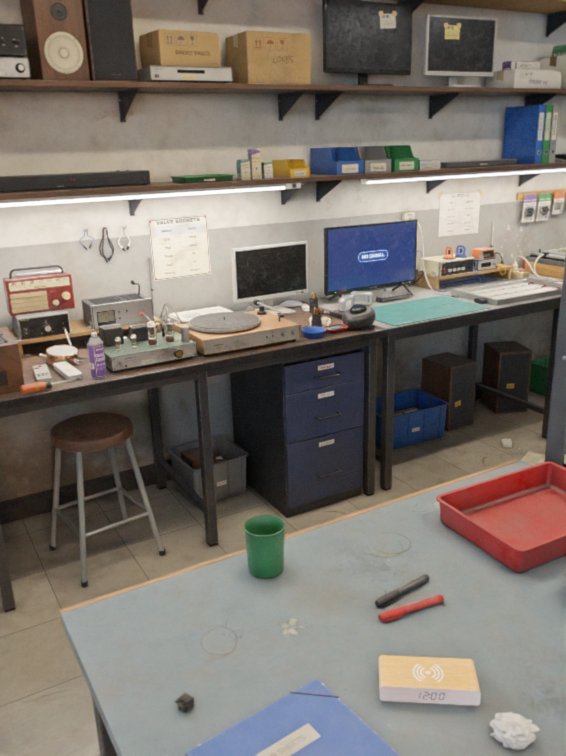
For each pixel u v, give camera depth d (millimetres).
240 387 3273
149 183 2845
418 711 1055
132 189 2747
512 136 3900
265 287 3272
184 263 3211
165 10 2878
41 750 1942
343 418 3084
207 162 3140
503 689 1093
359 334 2948
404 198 3739
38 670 2238
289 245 3281
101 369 2457
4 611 2528
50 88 2602
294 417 2948
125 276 3091
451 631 1224
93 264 3007
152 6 2849
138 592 1353
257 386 3111
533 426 4003
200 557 2824
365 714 1052
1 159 2722
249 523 1409
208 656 1179
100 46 2576
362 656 1170
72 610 1306
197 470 3145
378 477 3450
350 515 1609
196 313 3177
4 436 3013
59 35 2499
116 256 3047
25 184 2606
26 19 2542
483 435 3900
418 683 1069
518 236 4241
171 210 3116
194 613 1288
